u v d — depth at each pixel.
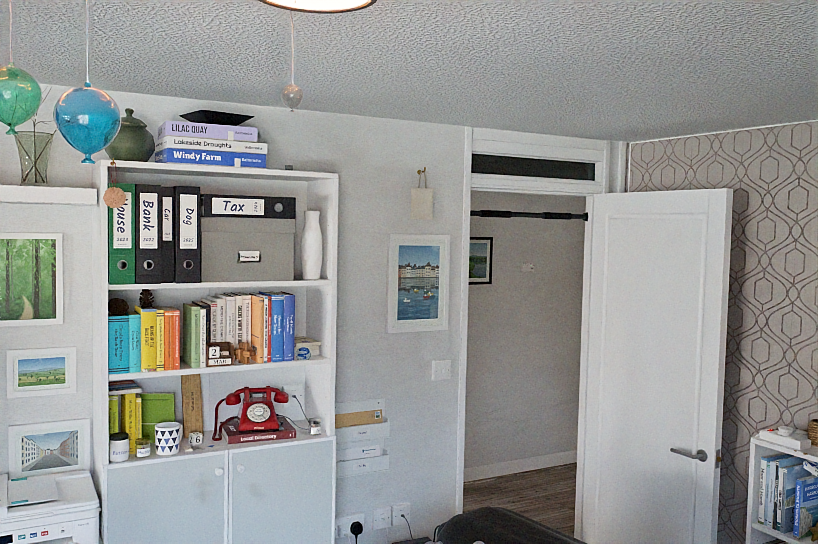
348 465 3.003
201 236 2.449
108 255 2.312
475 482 5.278
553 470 5.577
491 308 5.320
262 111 2.799
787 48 1.770
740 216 3.132
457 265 3.265
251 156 2.506
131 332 2.366
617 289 3.485
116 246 2.291
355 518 3.060
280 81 2.309
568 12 1.514
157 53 1.960
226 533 2.520
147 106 2.599
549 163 4.969
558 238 5.579
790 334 2.937
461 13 1.537
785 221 2.951
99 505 2.304
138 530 2.381
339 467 2.984
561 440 5.718
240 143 2.508
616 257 3.489
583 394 3.748
